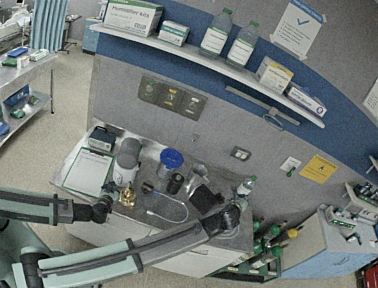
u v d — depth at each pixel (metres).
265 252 1.190
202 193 1.090
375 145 1.055
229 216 0.572
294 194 1.482
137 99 1.183
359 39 0.691
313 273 1.612
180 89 1.070
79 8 3.892
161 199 1.119
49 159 1.933
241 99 1.084
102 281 0.391
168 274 1.559
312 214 1.626
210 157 1.371
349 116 0.990
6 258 0.359
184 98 1.099
